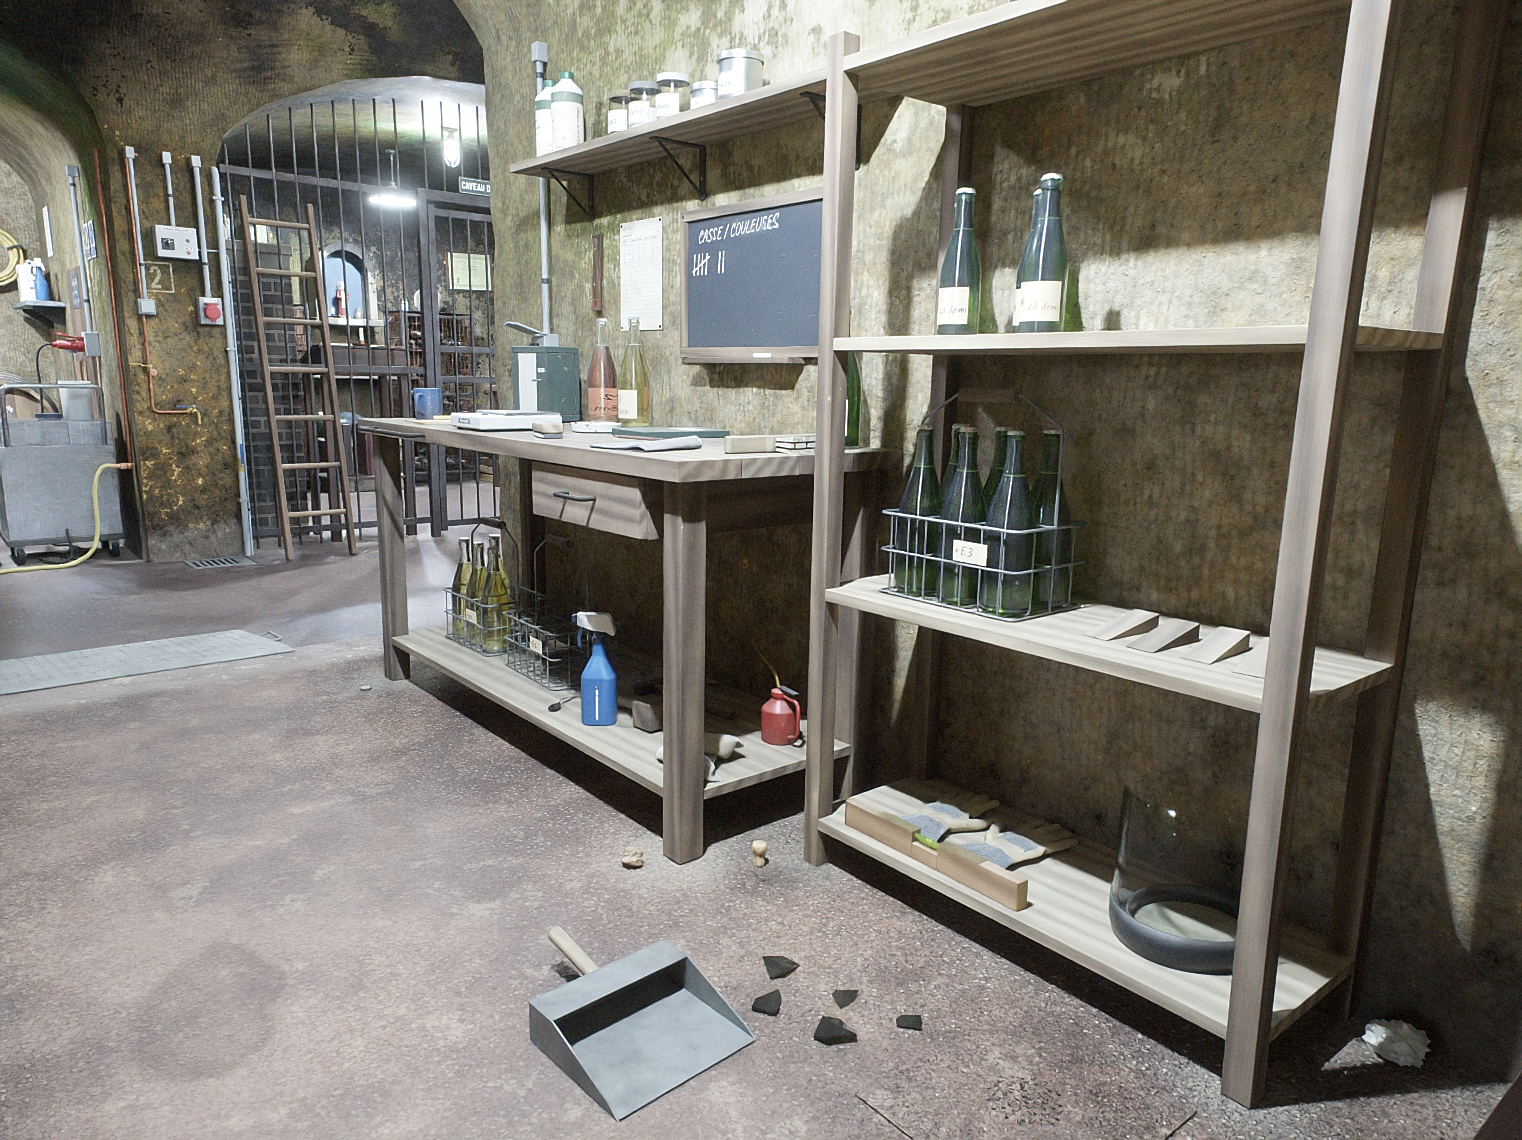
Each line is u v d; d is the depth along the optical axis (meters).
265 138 7.006
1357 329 1.213
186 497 5.450
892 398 2.205
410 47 5.391
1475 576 1.427
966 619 1.696
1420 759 1.503
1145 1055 1.486
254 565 5.384
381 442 3.025
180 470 5.413
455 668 2.823
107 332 5.534
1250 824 1.336
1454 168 1.361
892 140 2.132
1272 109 1.560
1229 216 1.623
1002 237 1.950
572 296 3.191
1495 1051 1.474
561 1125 1.327
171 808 2.246
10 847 2.065
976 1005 1.590
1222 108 1.616
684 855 2.018
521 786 2.386
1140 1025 1.553
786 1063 1.449
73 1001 1.576
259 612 4.369
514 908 1.846
